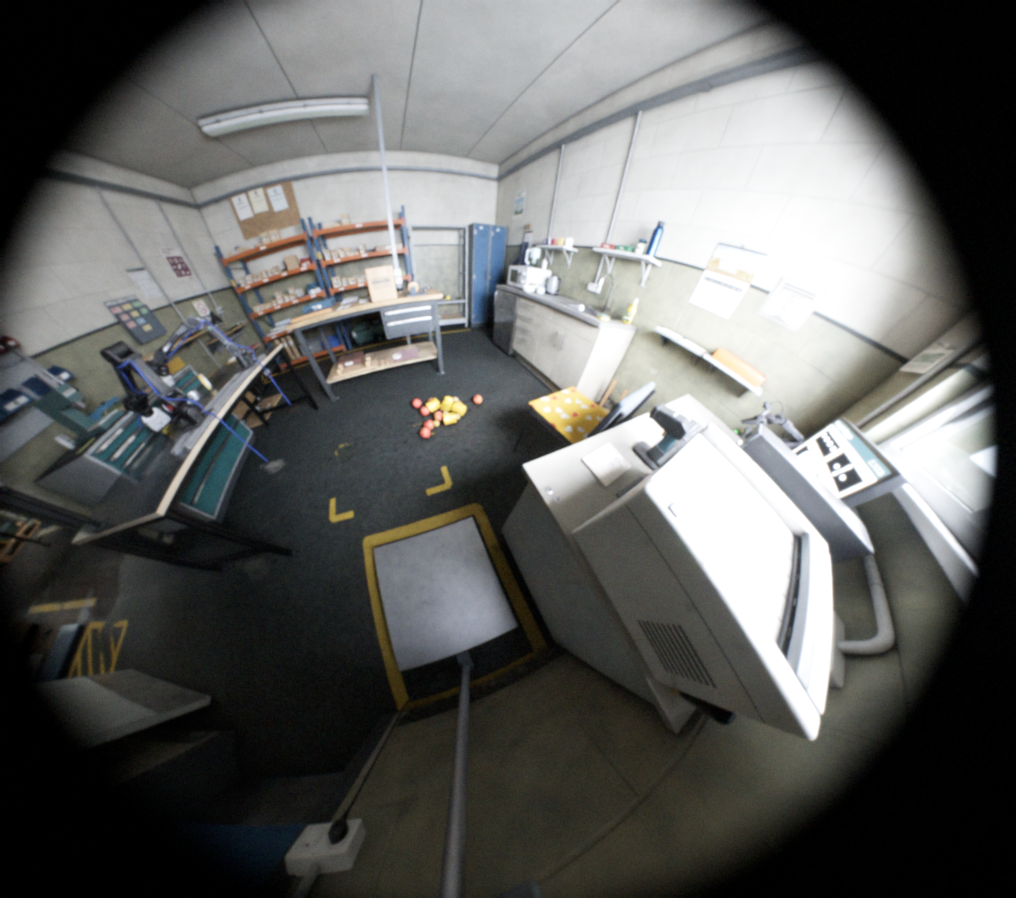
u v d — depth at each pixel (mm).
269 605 604
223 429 997
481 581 811
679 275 815
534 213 1665
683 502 205
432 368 2252
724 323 687
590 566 330
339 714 364
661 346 1149
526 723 271
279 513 970
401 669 518
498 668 585
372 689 471
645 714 161
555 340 1607
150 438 396
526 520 625
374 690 469
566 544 380
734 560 138
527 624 722
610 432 599
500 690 457
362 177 1323
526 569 762
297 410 1695
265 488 1071
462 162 1534
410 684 512
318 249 1546
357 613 695
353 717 370
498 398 1884
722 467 247
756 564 126
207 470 790
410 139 1040
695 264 692
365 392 1905
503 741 230
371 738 273
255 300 1753
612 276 1191
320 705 369
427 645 600
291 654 484
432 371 2202
